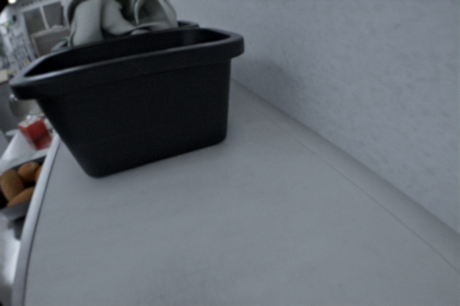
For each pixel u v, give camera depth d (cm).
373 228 19.2
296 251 18.1
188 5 67.3
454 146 16.7
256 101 41.9
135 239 19.6
